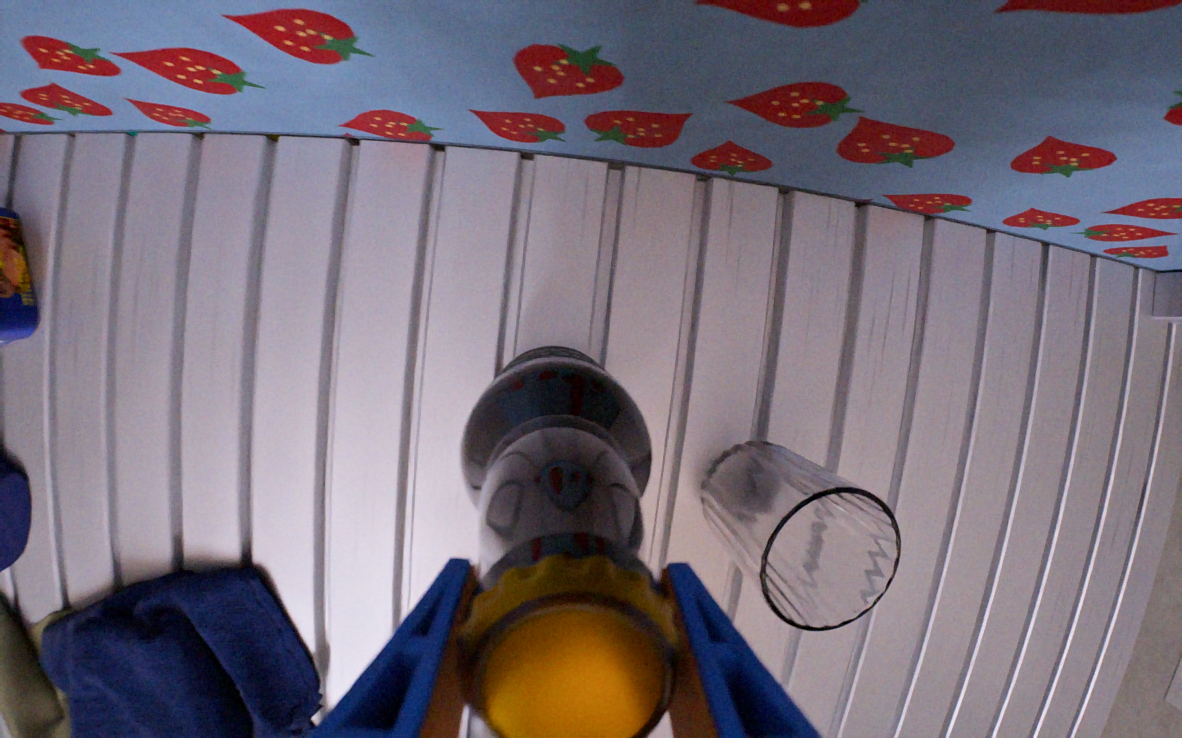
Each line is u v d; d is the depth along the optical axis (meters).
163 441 0.282
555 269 0.283
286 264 0.278
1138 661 0.362
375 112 0.234
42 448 0.279
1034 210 0.240
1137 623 0.319
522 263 0.284
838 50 0.140
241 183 0.273
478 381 0.286
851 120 0.185
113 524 0.289
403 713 0.053
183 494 0.284
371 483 0.288
